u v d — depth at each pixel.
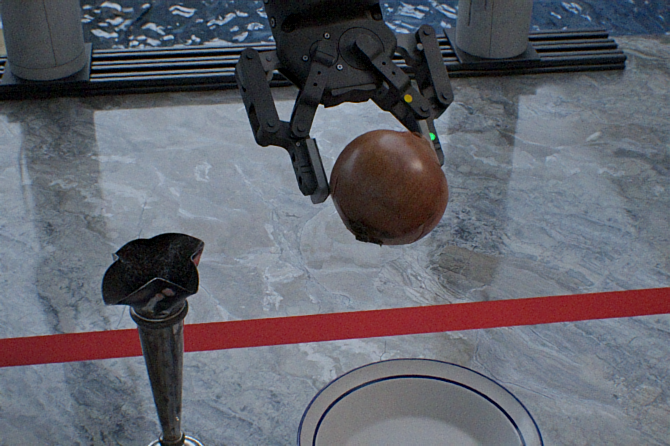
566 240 1.082
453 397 0.851
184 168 1.180
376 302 0.997
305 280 1.022
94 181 1.156
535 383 0.912
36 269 1.028
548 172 1.187
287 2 0.696
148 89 1.315
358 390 0.844
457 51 1.370
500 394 0.834
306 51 0.699
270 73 0.694
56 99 1.303
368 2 0.706
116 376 0.910
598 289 1.018
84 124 1.255
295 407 0.884
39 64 1.274
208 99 1.309
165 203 1.124
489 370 0.924
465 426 0.846
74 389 0.896
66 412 0.874
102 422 0.866
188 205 1.122
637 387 0.910
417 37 0.728
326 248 1.064
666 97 1.334
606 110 1.304
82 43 1.306
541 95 1.333
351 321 0.974
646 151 1.227
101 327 0.961
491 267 1.044
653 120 1.286
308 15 0.699
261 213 1.112
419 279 1.026
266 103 0.678
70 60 1.289
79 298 0.994
